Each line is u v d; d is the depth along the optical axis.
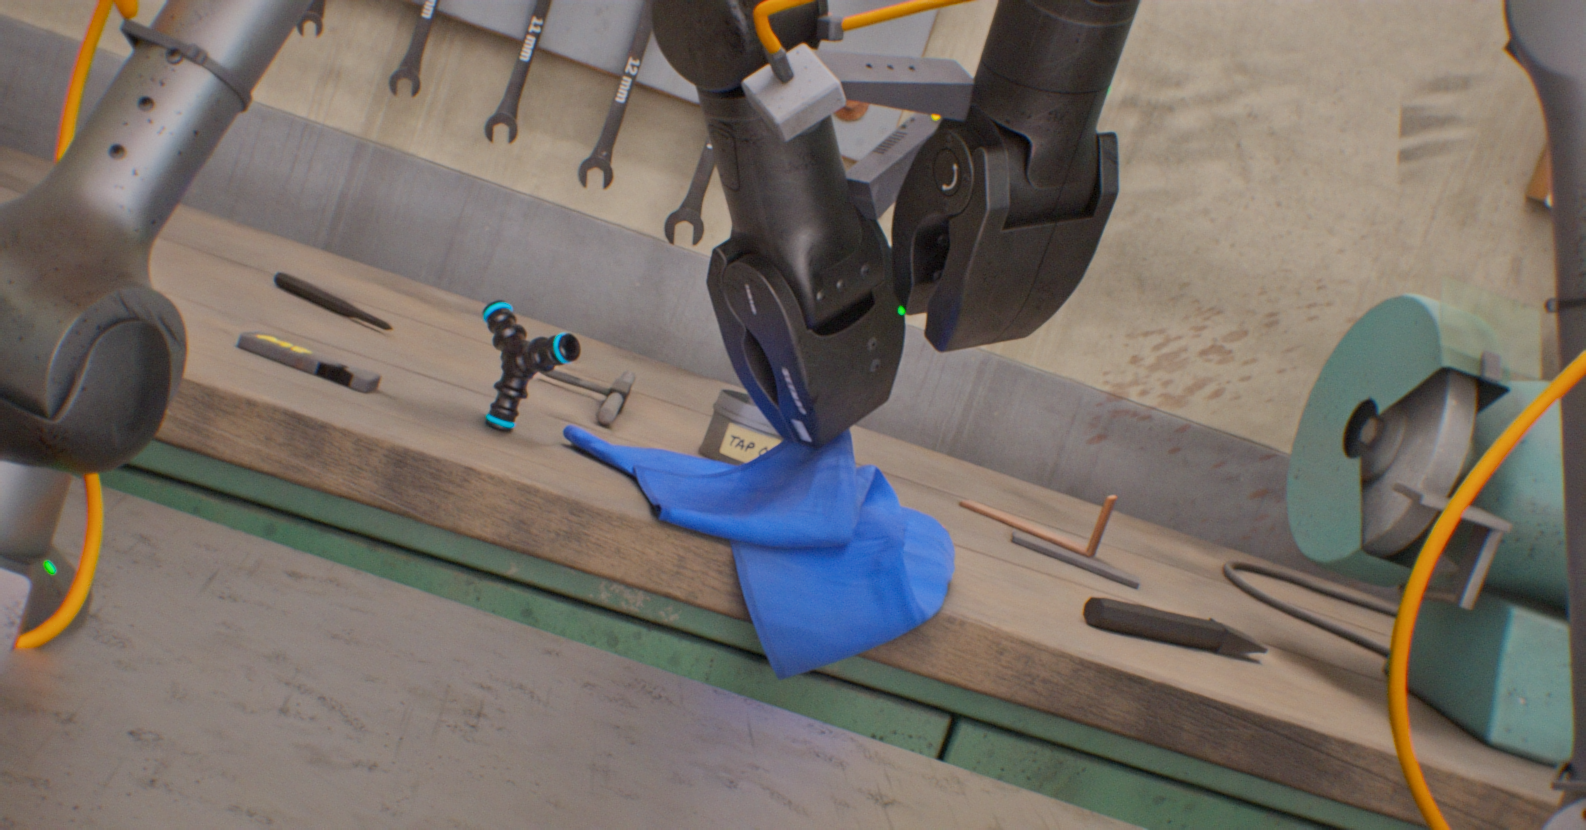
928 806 1.056
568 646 1.109
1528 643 1.444
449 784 0.856
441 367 1.442
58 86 1.759
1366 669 1.570
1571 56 0.933
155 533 1.048
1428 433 1.405
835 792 1.025
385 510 1.183
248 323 1.352
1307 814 1.334
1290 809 1.331
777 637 1.211
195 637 0.920
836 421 1.271
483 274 1.844
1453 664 1.489
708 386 1.811
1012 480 1.908
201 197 1.794
